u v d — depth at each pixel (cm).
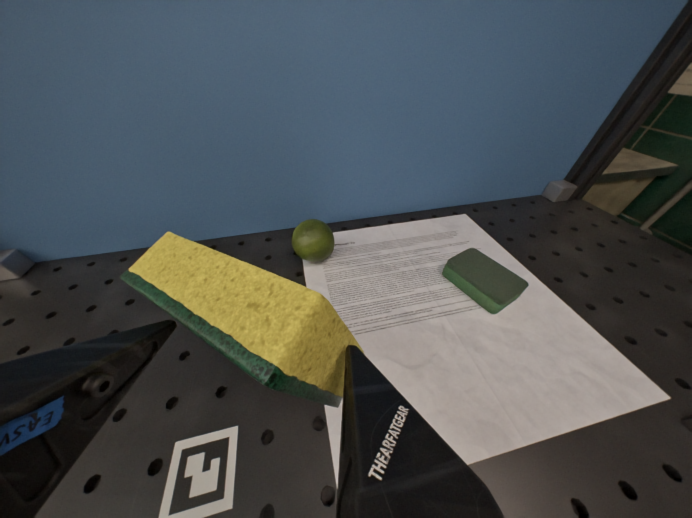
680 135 74.6
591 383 25.7
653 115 79.4
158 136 32.0
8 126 28.1
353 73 32.0
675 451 21.5
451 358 27.8
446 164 44.9
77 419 5.9
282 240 44.4
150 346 8.1
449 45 32.2
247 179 38.6
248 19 26.5
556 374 26.4
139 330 8.1
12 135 28.8
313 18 27.5
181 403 24.6
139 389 25.7
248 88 30.6
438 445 5.2
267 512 19.7
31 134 29.1
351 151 39.2
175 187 37.0
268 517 19.5
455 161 44.9
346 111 35.0
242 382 26.1
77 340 29.9
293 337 6.6
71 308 33.5
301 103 33.0
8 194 32.8
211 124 32.4
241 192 39.9
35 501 5.2
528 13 31.7
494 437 22.3
